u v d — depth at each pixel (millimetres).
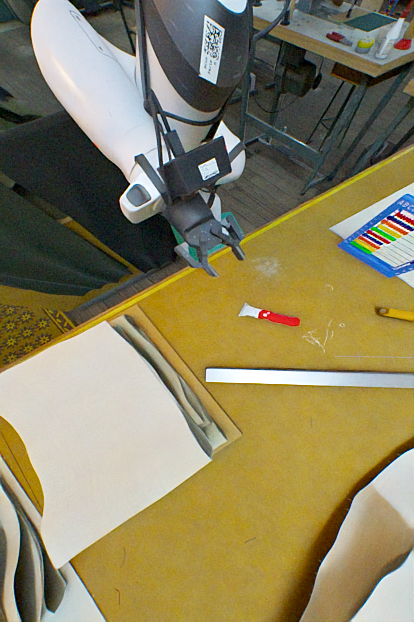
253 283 468
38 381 332
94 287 1015
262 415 375
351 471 343
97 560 311
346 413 373
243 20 126
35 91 2171
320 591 277
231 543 315
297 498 332
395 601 230
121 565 308
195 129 195
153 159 180
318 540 314
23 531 316
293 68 1112
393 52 806
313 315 439
